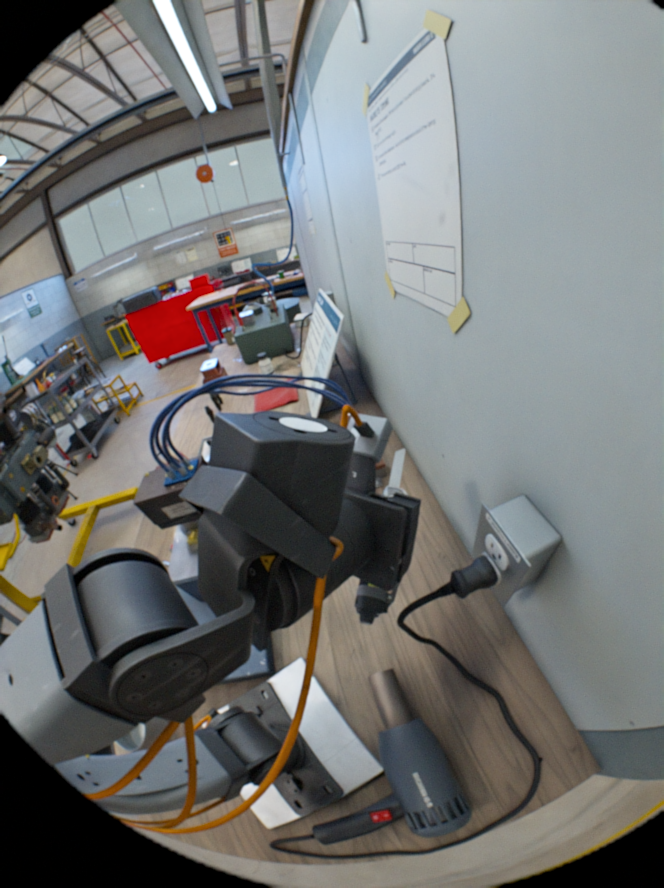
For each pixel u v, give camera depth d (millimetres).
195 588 367
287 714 272
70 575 79
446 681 305
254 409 917
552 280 158
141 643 70
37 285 3508
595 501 172
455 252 244
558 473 204
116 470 2143
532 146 127
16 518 824
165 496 352
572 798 364
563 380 176
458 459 390
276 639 371
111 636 65
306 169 838
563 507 206
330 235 782
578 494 187
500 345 230
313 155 670
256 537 104
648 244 94
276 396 962
